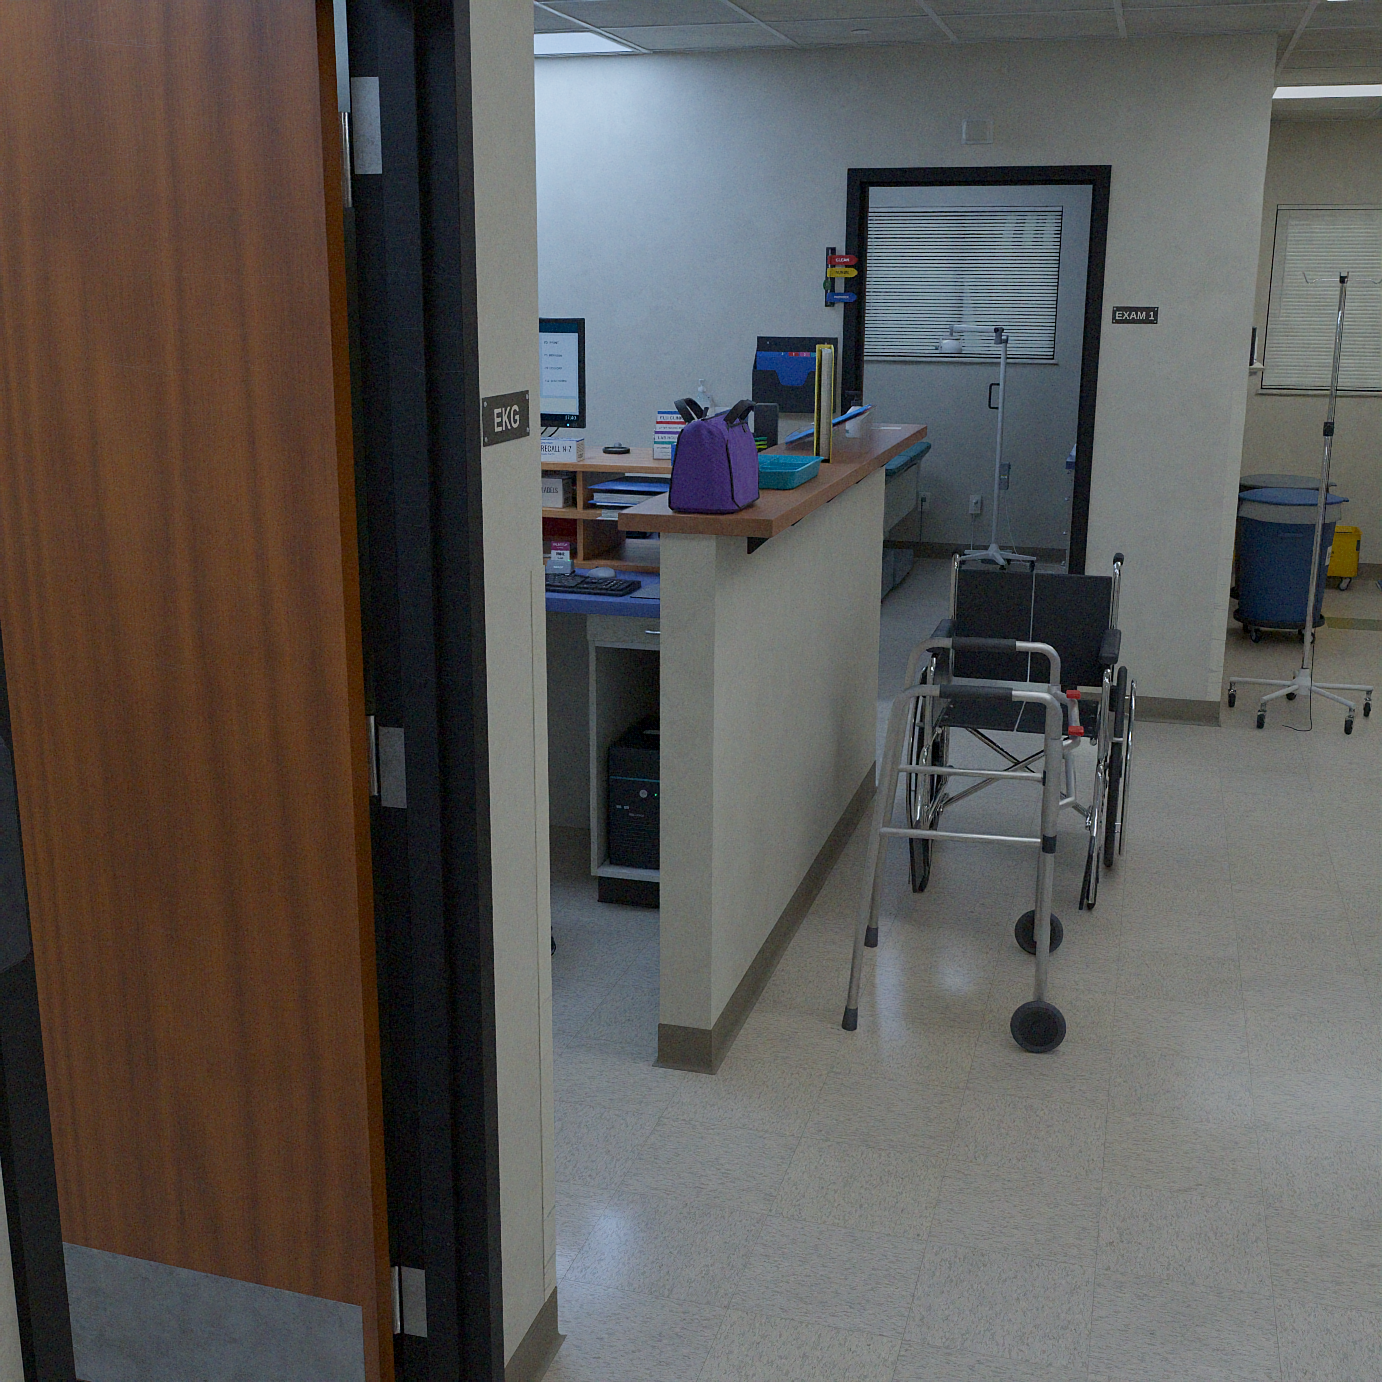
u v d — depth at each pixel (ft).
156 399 7.115
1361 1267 9.760
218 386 7.005
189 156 6.796
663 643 11.434
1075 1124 11.391
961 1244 9.973
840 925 14.859
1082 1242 9.999
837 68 20.902
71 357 7.200
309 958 7.554
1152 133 20.062
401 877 7.495
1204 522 20.964
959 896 15.568
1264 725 21.564
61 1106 8.241
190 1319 8.300
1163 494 21.022
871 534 17.381
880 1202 10.420
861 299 21.607
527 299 7.563
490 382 7.216
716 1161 10.893
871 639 17.887
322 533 7.014
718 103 21.414
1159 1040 12.650
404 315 6.793
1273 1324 9.225
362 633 7.922
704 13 18.302
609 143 21.932
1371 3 17.422
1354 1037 12.716
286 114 6.618
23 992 4.372
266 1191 7.956
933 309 33.091
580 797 17.365
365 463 7.062
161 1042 7.944
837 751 16.342
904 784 18.988
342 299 6.848
